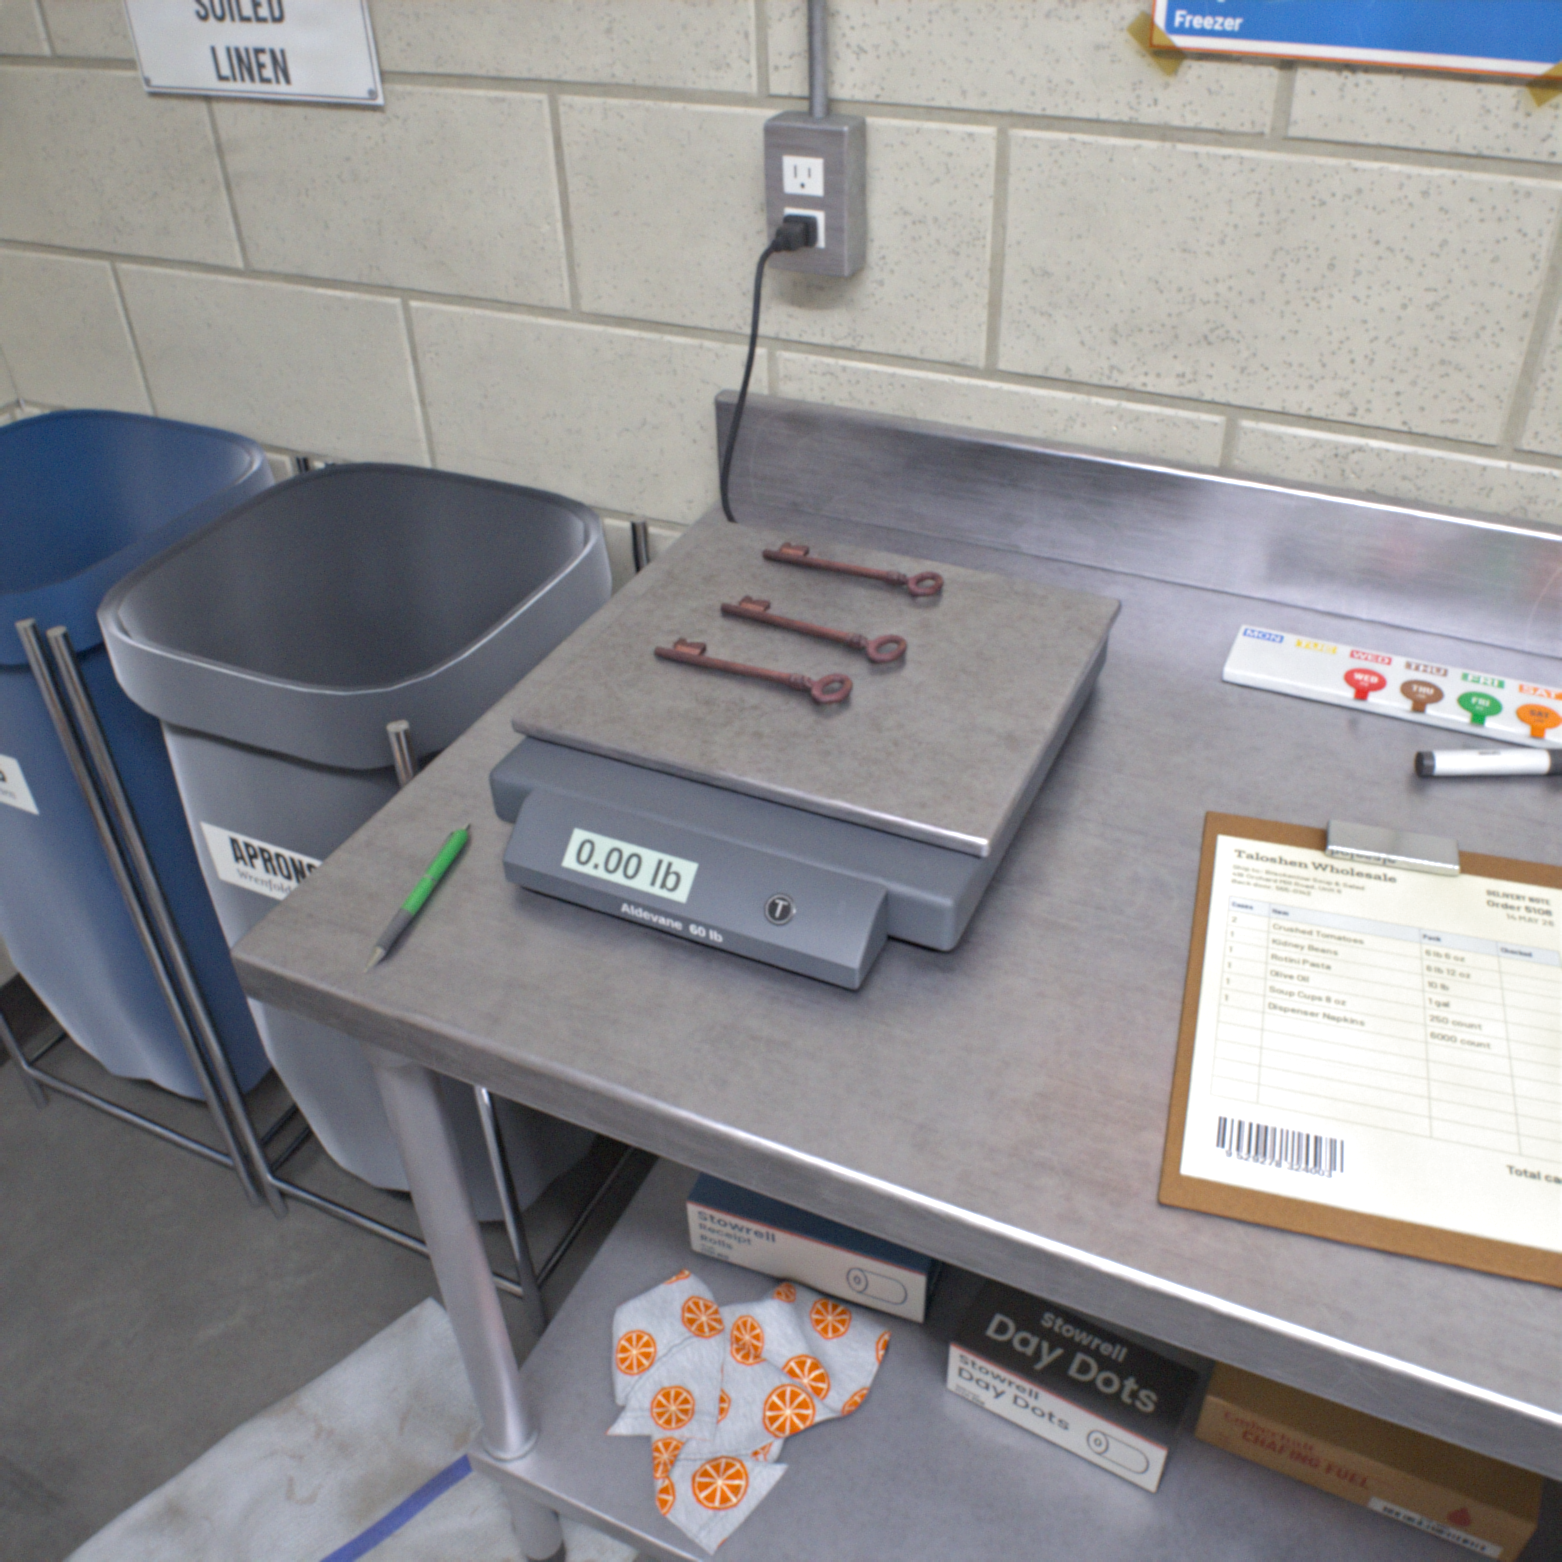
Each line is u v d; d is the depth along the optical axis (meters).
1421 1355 0.632
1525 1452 0.622
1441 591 1.095
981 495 1.221
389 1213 1.760
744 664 0.969
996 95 1.070
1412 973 0.815
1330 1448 1.168
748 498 1.326
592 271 1.308
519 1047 0.798
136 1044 1.716
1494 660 1.084
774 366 1.288
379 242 1.393
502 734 1.041
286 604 1.493
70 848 1.504
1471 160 0.962
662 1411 1.268
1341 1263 0.672
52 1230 1.747
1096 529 1.193
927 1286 1.312
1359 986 0.808
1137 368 1.143
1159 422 1.160
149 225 1.508
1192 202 1.054
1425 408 1.063
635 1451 1.253
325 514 1.497
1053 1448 1.245
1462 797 0.952
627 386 1.363
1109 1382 1.208
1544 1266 0.661
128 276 1.565
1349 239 1.021
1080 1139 0.736
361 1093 1.506
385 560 1.532
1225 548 1.153
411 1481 1.484
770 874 0.835
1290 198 1.023
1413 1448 1.160
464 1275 1.088
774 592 1.062
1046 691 0.948
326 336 1.489
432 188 1.332
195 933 1.597
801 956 0.819
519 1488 1.250
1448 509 1.070
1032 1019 0.804
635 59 1.176
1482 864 0.891
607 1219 1.747
